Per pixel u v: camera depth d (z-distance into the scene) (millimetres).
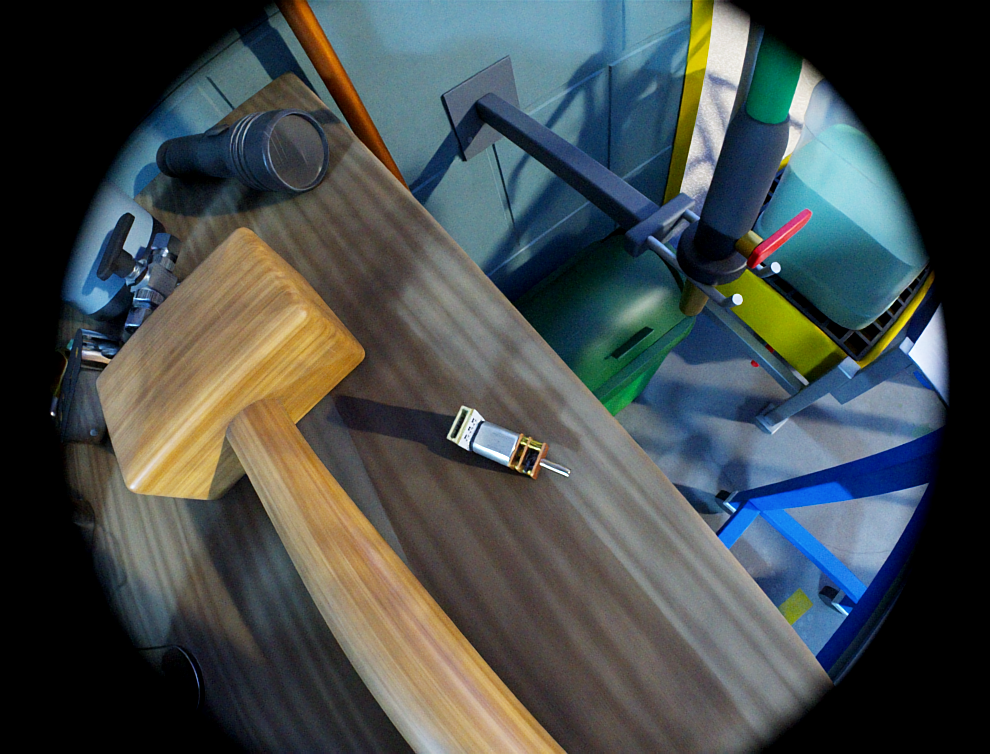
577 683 112
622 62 481
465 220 551
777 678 100
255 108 274
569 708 110
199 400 122
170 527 163
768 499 610
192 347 130
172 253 189
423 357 162
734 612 110
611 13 414
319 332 136
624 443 134
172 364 130
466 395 152
